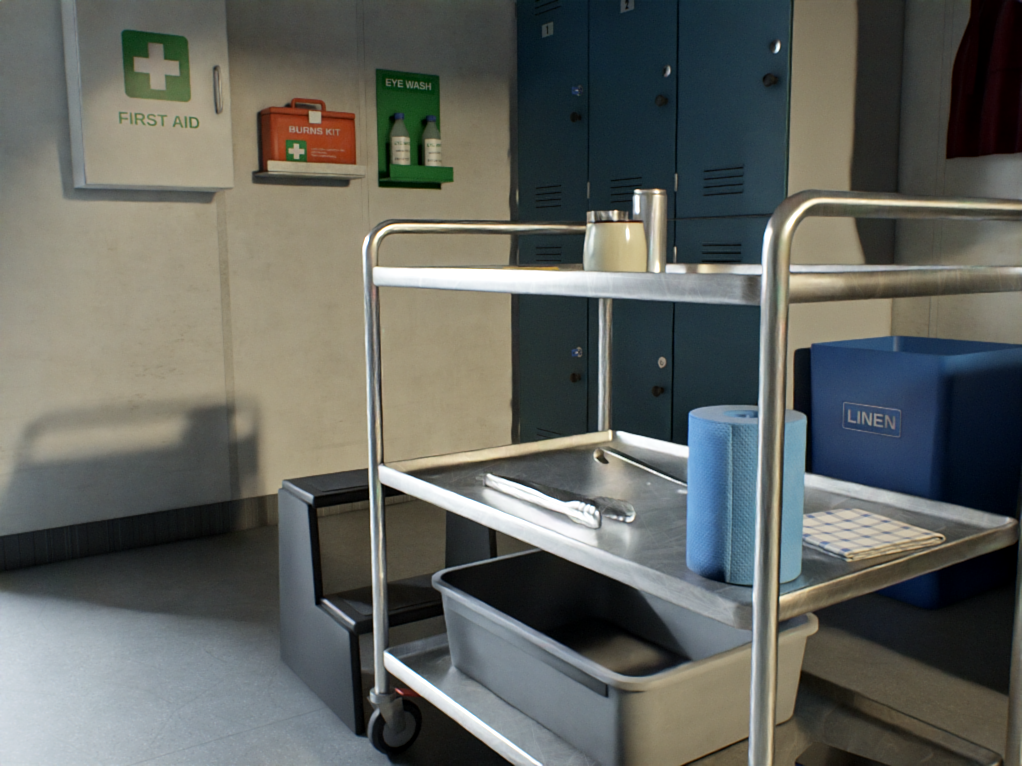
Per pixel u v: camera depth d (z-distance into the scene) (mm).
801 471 1065
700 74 2684
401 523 3109
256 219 2971
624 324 3036
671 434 2907
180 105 2649
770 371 885
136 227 2774
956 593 2360
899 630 2203
